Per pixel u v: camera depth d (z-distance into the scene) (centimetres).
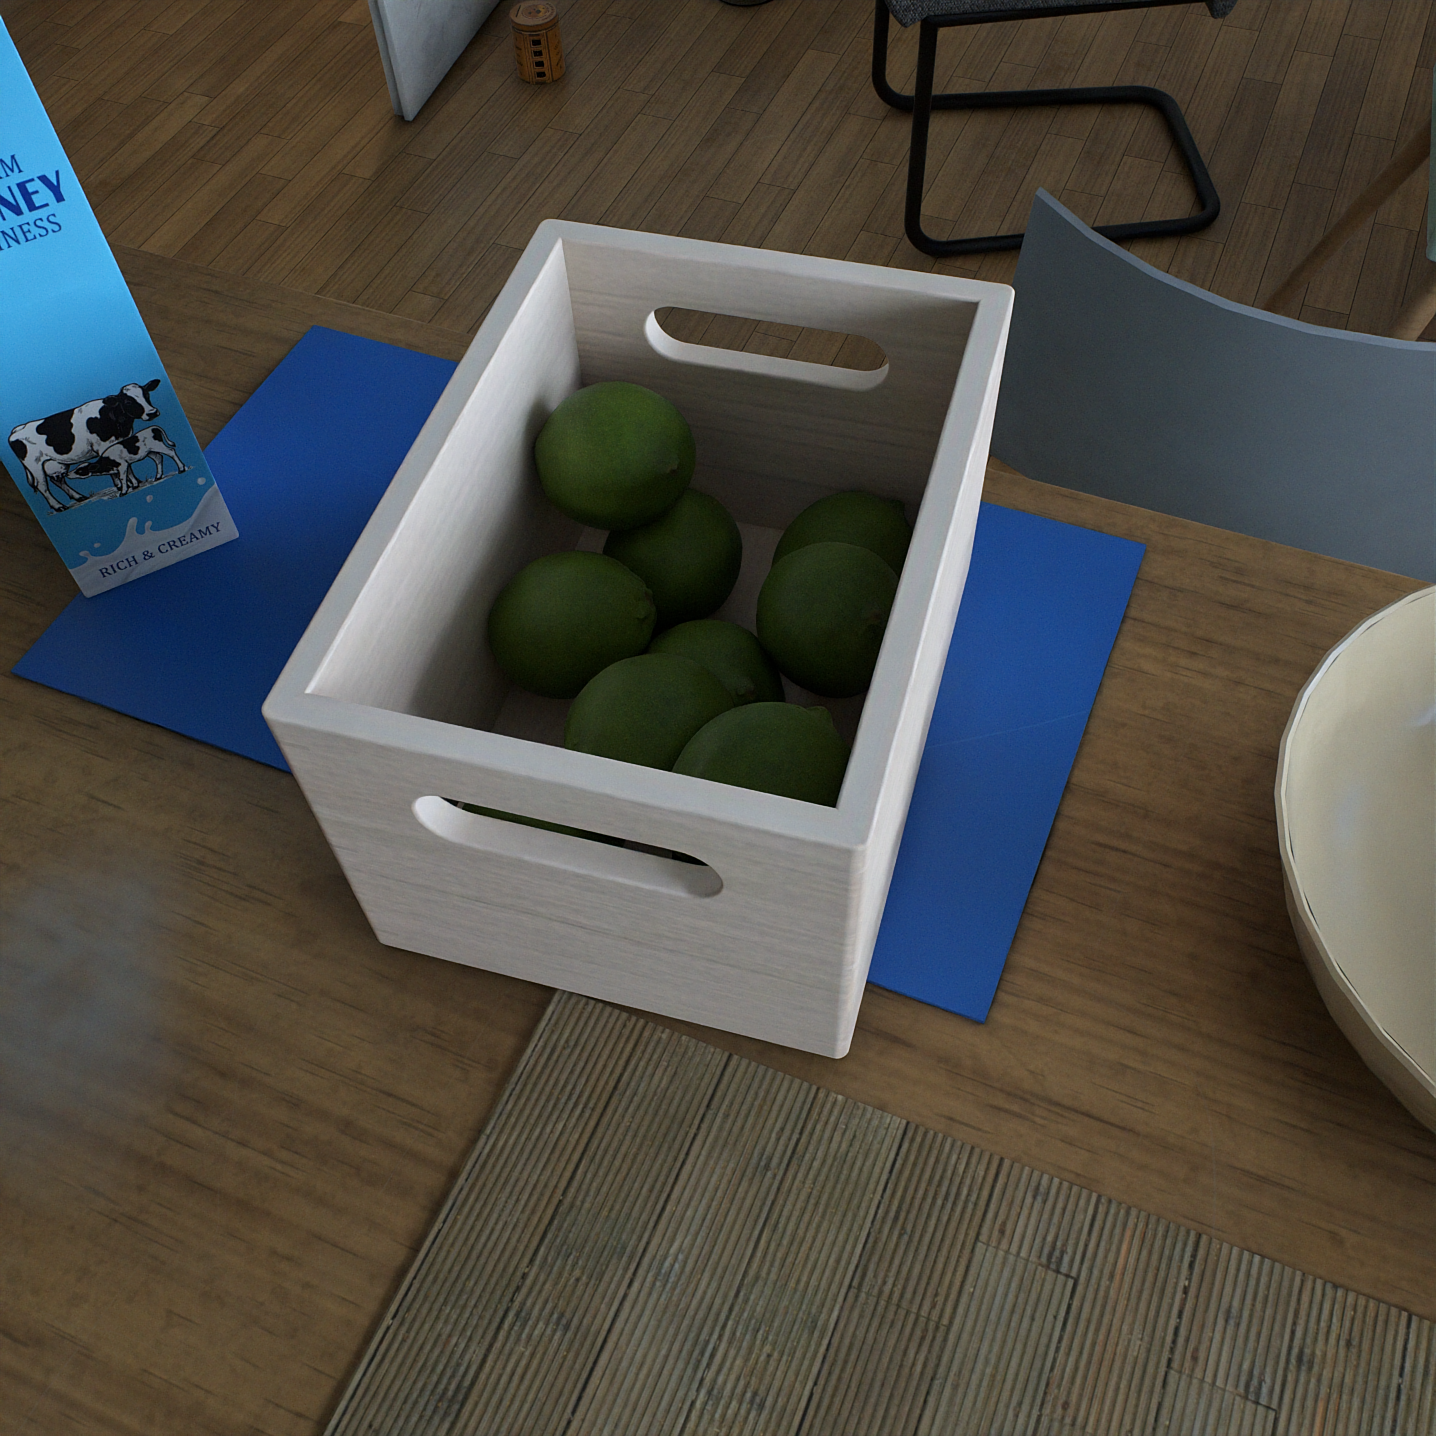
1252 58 256.4
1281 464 106.3
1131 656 65.6
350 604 47.6
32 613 69.7
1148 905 58.2
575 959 53.9
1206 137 243.1
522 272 57.4
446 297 226.5
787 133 248.7
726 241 231.9
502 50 267.8
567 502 58.8
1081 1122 53.2
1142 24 264.3
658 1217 51.6
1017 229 230.7
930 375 59.0
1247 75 253.4
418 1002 57.0
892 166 241.9
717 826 42.6
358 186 244.6
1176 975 56.4
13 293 57.1
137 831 62.2
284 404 77.3
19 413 60.7
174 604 69.3
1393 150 238.9
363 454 74.8
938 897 58.5
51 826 62.5
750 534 69.1
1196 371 102.7
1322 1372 47.8
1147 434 111.8
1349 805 57.9
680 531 61.0
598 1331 49.4
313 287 229.2
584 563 57.8
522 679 58.5
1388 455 102.1
